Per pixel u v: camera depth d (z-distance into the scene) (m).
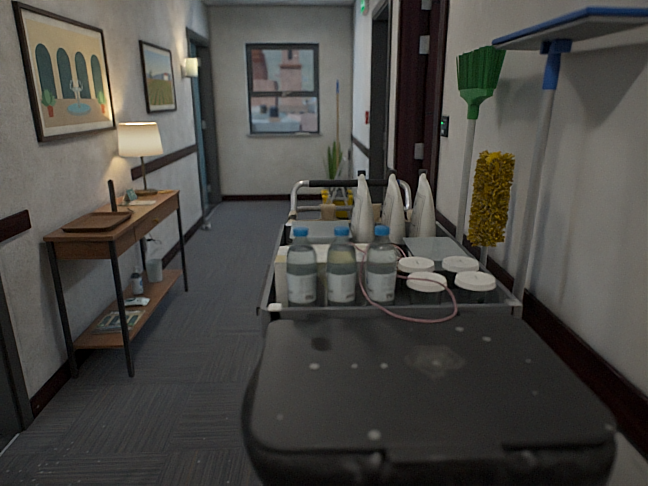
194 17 5.345
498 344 0.796
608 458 0.581
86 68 2.730
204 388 2.403
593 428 0.593
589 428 0.593
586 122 0.952
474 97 1.297
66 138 2.519
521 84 1.244
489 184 1.178
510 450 0.583
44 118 2.293
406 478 0.568
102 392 2.374
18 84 2.113
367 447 0.568
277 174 6.689
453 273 1.151
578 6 0.975
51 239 2.248
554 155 1.080
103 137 2.966
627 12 0.699
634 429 0.802
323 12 6.086
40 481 1.822
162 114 4.146
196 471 1.867
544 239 1.133
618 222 0.857
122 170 3.255
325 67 6.287
